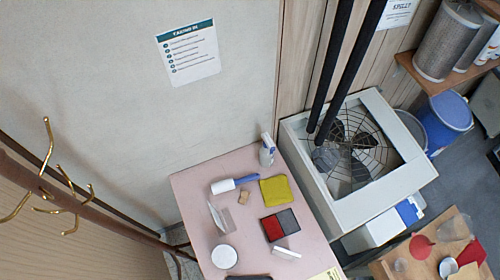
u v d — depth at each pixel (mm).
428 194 1995
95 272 815
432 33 899
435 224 1016
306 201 1243
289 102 1123
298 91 1079
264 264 1011
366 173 1121
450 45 850
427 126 1615
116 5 485
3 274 398
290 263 1011
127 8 504
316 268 996
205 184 1185
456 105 1530
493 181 2013
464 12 756
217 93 889
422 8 898
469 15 749
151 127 885
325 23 799
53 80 550
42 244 594
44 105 591
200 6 585
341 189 1140
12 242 474
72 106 647
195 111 919
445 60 917
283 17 719
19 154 628
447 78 1055
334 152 1159
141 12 529
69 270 667
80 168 883
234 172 1212
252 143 1284
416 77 1051
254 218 1107
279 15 705
